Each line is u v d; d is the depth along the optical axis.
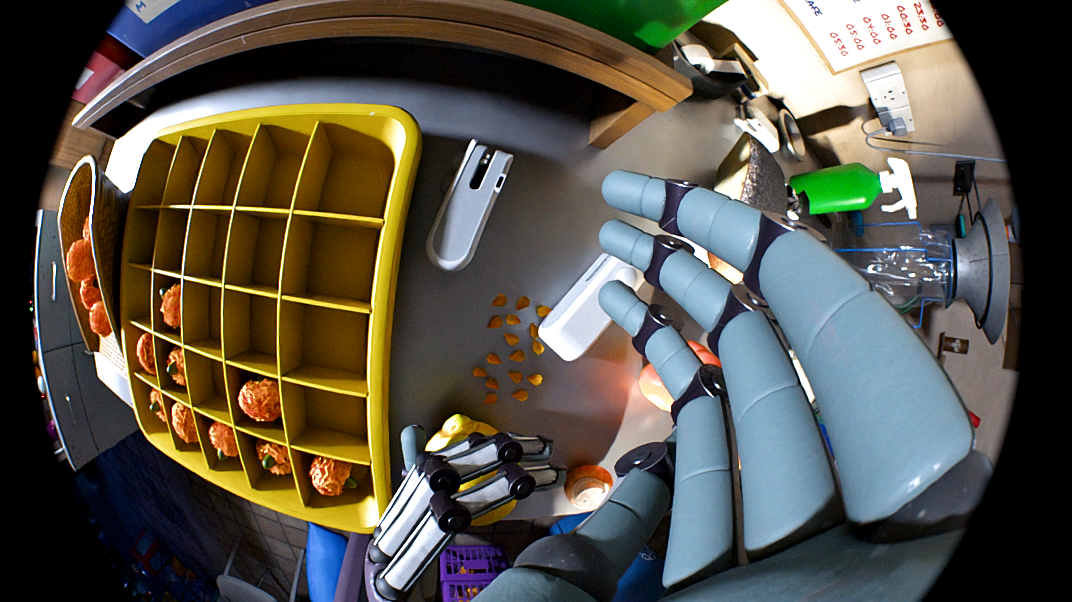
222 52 0.063
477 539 1.089
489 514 0.158
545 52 0.122
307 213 0.143
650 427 0.274
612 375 0.254
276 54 0.140
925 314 0.629
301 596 0.773
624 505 0.051
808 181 0.300
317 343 0.182
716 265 0.187
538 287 0.230
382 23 0.095
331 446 0.164
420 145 0.158
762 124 0.259
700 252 0.208
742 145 0.210
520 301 0.225
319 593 0.530
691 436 0.052
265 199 0.160
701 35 0.270
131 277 0.082
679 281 0.073
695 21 0.089
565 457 0.248
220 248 0.148
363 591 0.370
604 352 0.250
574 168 0.232
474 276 0.216
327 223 0.174
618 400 0.258
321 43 0.155
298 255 0.158
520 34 0.111
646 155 0.251
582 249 0.238
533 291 0.229
